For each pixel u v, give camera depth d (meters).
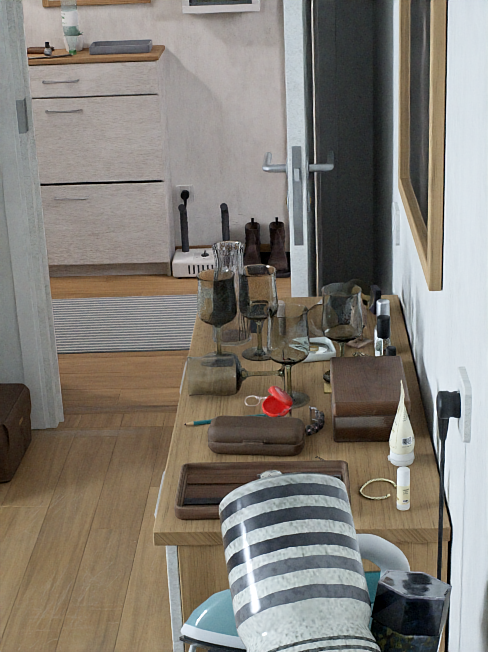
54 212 5.253
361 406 2.067
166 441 3.889
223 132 5.373
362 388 2.117
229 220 5.520
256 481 1.312
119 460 3.781
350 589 1.263
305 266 2.871
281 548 1.269
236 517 1.312
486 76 1.405
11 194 3.710
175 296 5.109
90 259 5.326
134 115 5.086
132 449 3.846
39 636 2.948
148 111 5.077
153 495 3.570
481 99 1.448
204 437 2.134
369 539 1.418
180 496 1.917
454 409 1.626
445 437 1.656
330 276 3.770
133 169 5.171
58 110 5.089
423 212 2.055
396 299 2.726
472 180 1.543
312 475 1.316
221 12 5.182
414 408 2.209
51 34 5.241
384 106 3.101
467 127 1.576
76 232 5.283
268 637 1.243
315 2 3.479
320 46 3.514
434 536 1.833
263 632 1.250
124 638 2.929
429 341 2.123
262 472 1.995
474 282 1.548
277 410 2.172
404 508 1.875
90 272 5.401
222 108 5.334
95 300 5.101
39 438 3.941
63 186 5.209
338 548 1.281
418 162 2.120
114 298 5.115
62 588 3.138
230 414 2.215
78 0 5.167
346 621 1.246
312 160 3.418
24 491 3.620
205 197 5.485
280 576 1.255
